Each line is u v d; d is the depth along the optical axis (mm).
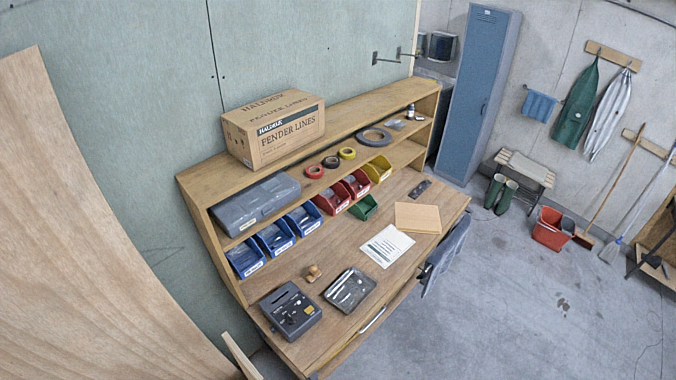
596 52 1614
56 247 422
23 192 345
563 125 2071
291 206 872
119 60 469
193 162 733
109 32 424
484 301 1826
